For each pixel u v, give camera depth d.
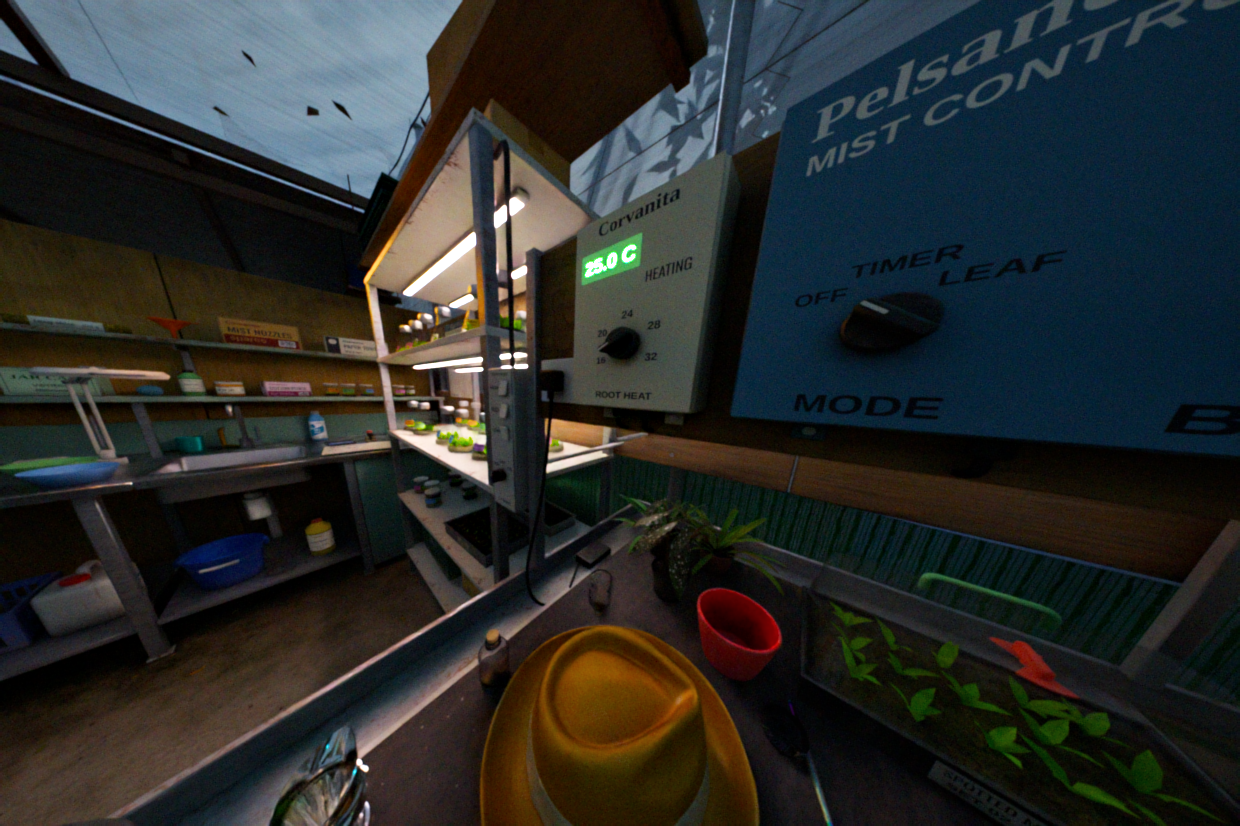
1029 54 0.103
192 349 1.203
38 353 0.968
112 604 0.907
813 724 0.309
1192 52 0.086
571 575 0.554
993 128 0.110
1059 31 0.099
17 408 0.959
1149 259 0.095
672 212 0.206
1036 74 0.103
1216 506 0.115
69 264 0.978
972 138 0.114
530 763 0.259
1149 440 0.099
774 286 0.167
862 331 0.137
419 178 0.796
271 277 2.515
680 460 0.740
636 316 0.242
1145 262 0.095
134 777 0.649
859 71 0.132
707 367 0.230
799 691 0.332
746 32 0.549
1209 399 0.092
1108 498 0.131
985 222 0.115
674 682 0.281
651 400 0.245
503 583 0.470
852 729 0.301
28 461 0.916
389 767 0.263
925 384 0.133
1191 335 0.092
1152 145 0.092
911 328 0.119
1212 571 0.296
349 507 1.673
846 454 0.193
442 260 0.797
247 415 1.359
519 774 0.260
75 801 0.610
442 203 0.569
